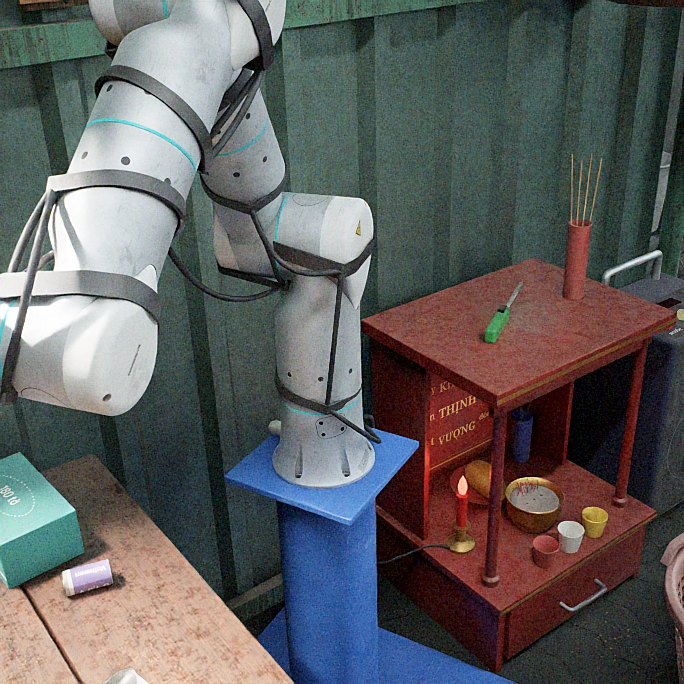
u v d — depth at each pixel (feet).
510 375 5.079
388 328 5.658
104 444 5.236
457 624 6.085
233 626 3.618
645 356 5.850
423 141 5.879
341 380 4.119
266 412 5.920
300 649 4.900
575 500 6.494
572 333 5.511
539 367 5.150
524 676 5.867
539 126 6.501
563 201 6.923
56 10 4.105
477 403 6.713
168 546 4.068
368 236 3.961
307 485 4.305
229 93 3.177
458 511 5.944
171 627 3.625
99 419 5.154
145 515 4.274
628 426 6.106
